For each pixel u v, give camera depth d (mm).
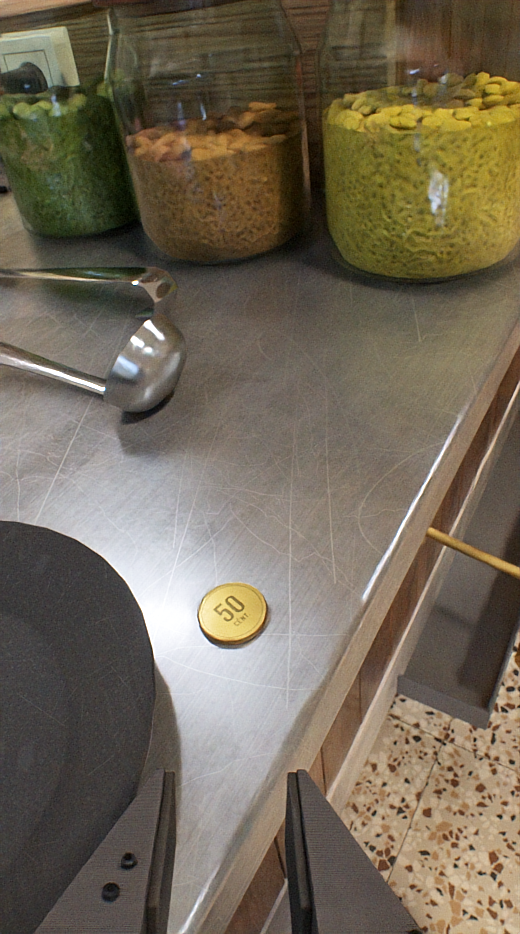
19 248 527
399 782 982
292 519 251
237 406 315
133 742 170
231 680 201
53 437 315
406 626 1044
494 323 342
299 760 190
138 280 380
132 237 512
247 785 176
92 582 218
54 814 170
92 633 208
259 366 340
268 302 395
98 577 217
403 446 275
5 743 191
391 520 244
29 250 521
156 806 124
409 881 876
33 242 534
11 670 210
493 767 978
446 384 305
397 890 870
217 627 214
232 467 280
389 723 1056
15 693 203
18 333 407
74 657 207
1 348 361
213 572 235
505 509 1361
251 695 196
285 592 224
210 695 198
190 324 387
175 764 183
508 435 1540
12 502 281
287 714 190
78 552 226
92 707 191
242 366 342
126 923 99
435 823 929
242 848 167
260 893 708
